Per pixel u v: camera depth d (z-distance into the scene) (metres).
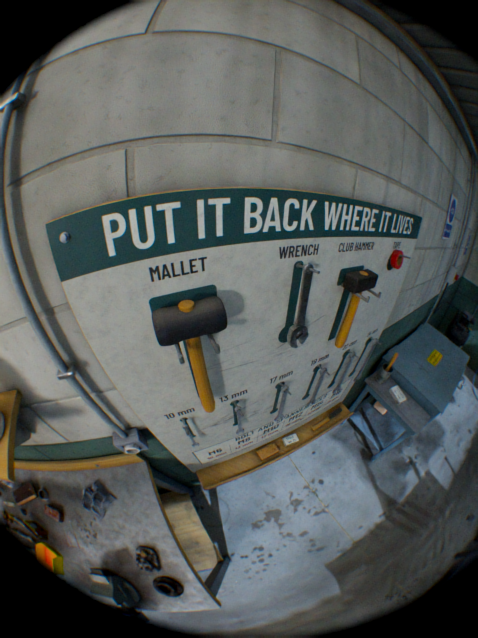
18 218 0.136
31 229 0.160
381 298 0.689
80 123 0.122
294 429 1.070
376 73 0.208
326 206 0.363
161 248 0.272
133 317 0.304
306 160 0.313
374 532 0.706
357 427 1.551
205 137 0.228
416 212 0.571
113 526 0.304
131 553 0.230
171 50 0.102
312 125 0.273
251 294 0.396
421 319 1.404
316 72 0.197
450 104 0.279
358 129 0.306
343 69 0.197
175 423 0.514
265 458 0.904
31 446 0.298
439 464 1.037
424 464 1.095
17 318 0.195
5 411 0.166
